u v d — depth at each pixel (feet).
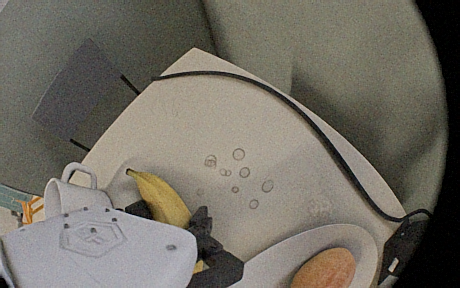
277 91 0.636
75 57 1.268
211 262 0.240
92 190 0.579
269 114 0.603
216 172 0.570
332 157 0.446
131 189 0.638
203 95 0.742
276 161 0.519
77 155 2.279
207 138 0.640
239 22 1.892
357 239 0.232
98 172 0.741
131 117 0.829
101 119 2.293
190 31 2.370
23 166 1.368
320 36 1.072
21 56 0.772
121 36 1.701
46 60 1.113
